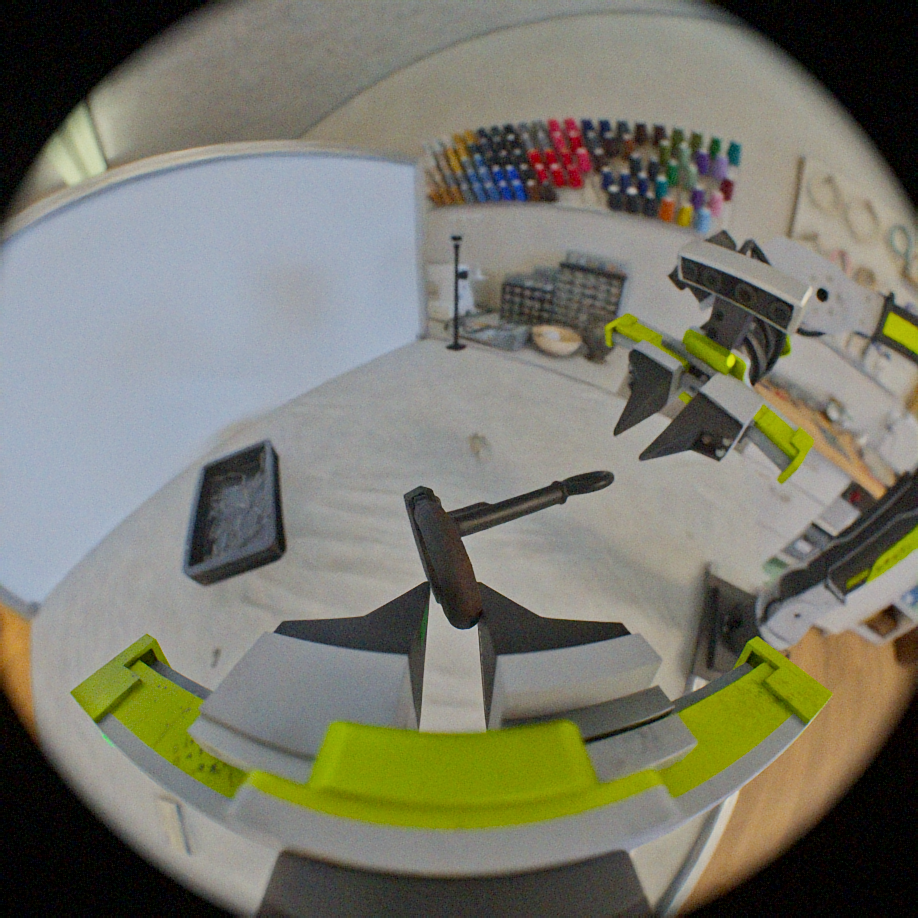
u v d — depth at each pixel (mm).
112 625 201
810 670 422
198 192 268
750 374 128
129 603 248
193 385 483
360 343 888
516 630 64
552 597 358
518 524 456
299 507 469
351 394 772
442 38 428
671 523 441
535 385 819
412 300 987
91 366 239
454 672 283
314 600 343
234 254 425
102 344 248
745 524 416
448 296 1289
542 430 651
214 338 485
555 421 680
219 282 431
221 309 468
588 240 1008
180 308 380
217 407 561
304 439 618
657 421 700
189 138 609
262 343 604
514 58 478
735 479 520
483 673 70
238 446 597
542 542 429
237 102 526
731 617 251
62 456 210
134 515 395
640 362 167
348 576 378
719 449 131
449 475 540
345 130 1165
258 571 364
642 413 166
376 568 392
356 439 619
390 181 628
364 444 606
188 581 321
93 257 151
